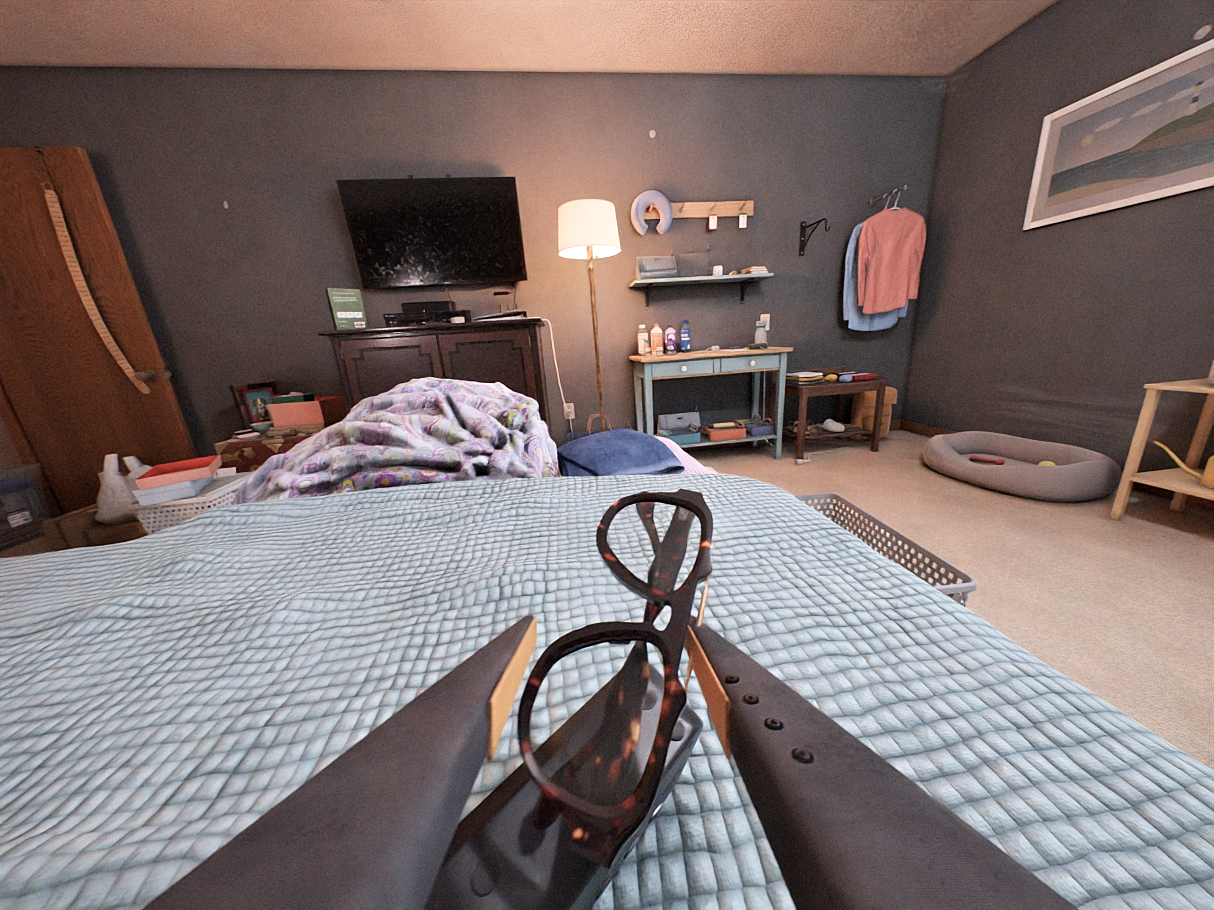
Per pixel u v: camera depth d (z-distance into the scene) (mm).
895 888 57
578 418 2897
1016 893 56
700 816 204
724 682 115
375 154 2325
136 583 468
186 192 2250
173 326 2406
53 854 199
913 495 2055
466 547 499
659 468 843
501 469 845
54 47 1926
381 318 2551
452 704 102
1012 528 1681
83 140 2133
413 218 2343
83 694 309
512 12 1903
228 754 255
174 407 2408
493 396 940
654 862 188
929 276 2909
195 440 2584
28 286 2157
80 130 2121
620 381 2870
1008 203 2368
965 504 1920
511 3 1853
